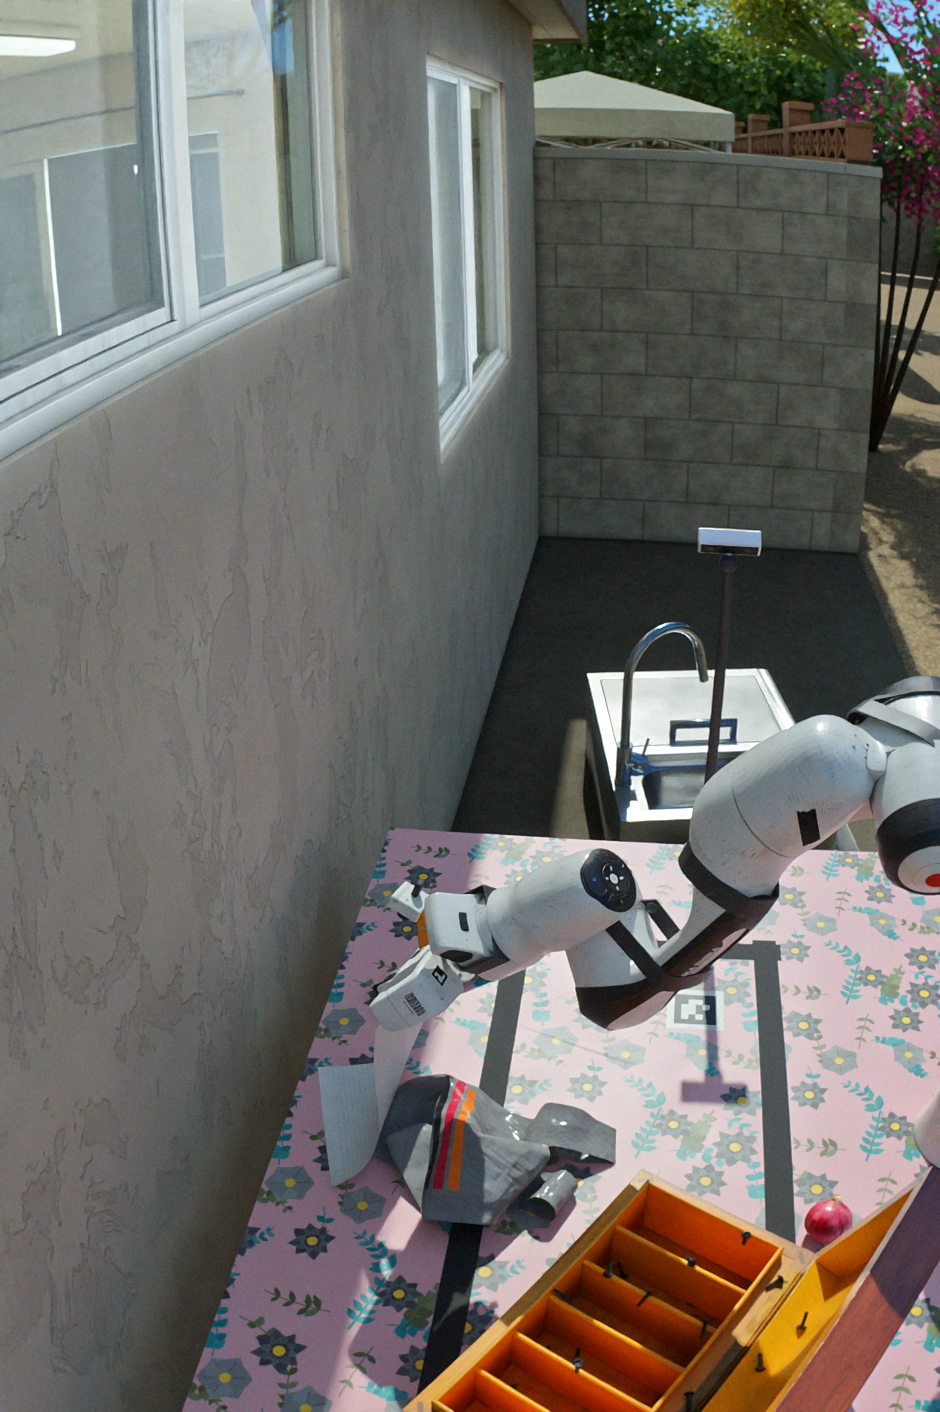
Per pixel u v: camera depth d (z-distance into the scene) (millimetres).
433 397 2588
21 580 887
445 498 2818
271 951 1613
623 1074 1402
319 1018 1884
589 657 4126
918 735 911
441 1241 1173
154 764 1185
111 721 1076
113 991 1090
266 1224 1194
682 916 1685
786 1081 1366
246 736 1475
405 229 2182
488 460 3523
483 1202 1164
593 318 4712
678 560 4961
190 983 1301
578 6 4155
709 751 1704
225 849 1413
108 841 1078
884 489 5995
